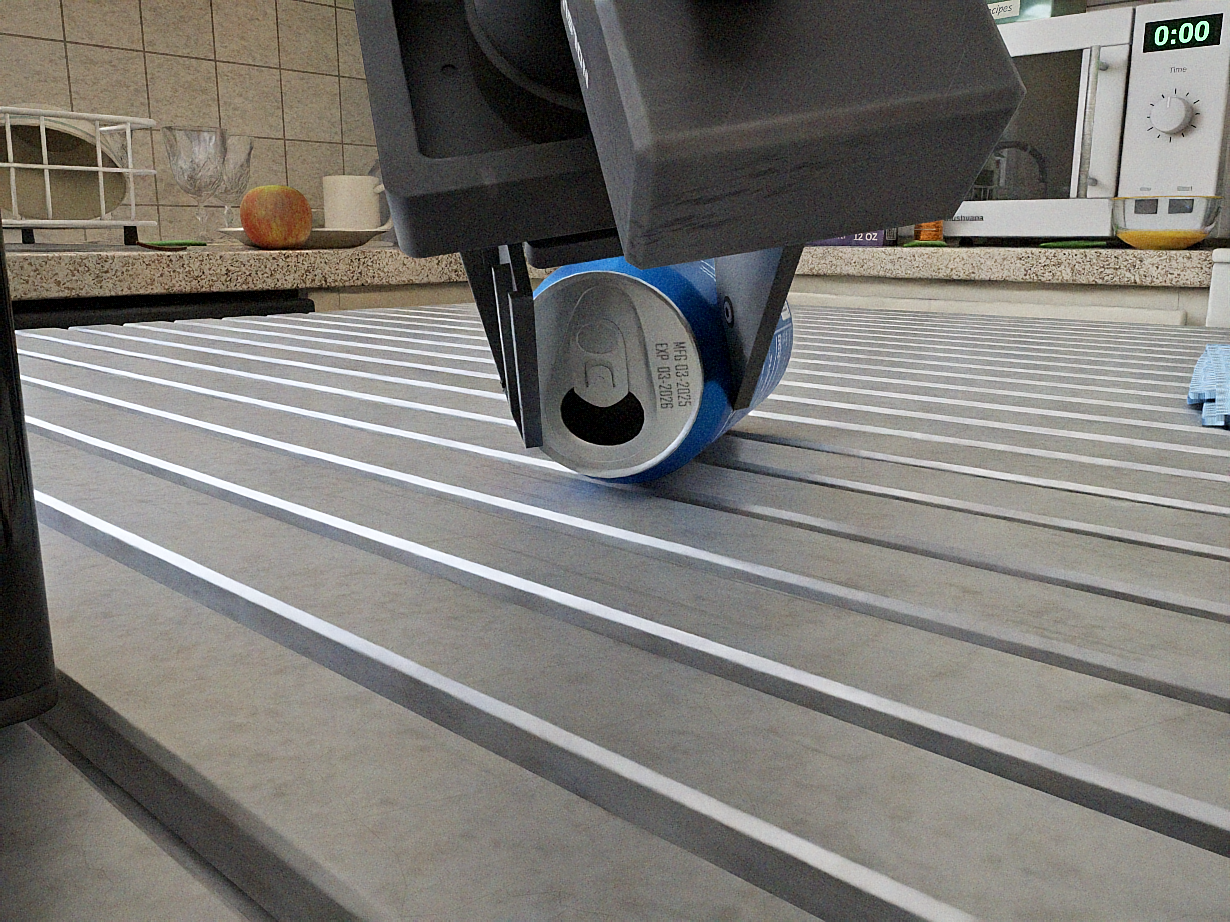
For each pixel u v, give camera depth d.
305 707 0.154
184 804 0.137
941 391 0.465
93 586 0.207
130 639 0.180
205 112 1.581
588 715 0.151
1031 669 0.168
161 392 0.460
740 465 0.320
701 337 0.268
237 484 0.291
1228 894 0.110
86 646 0.177
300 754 0.140
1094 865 0.116
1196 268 1.100
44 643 0.145
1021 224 1.391
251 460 0.322
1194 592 0.204
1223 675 0.165
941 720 0.151
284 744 0.143
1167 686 0.167
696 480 0.296
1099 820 0.124
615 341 0.272
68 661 0.170
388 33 0.192
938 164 0.115
